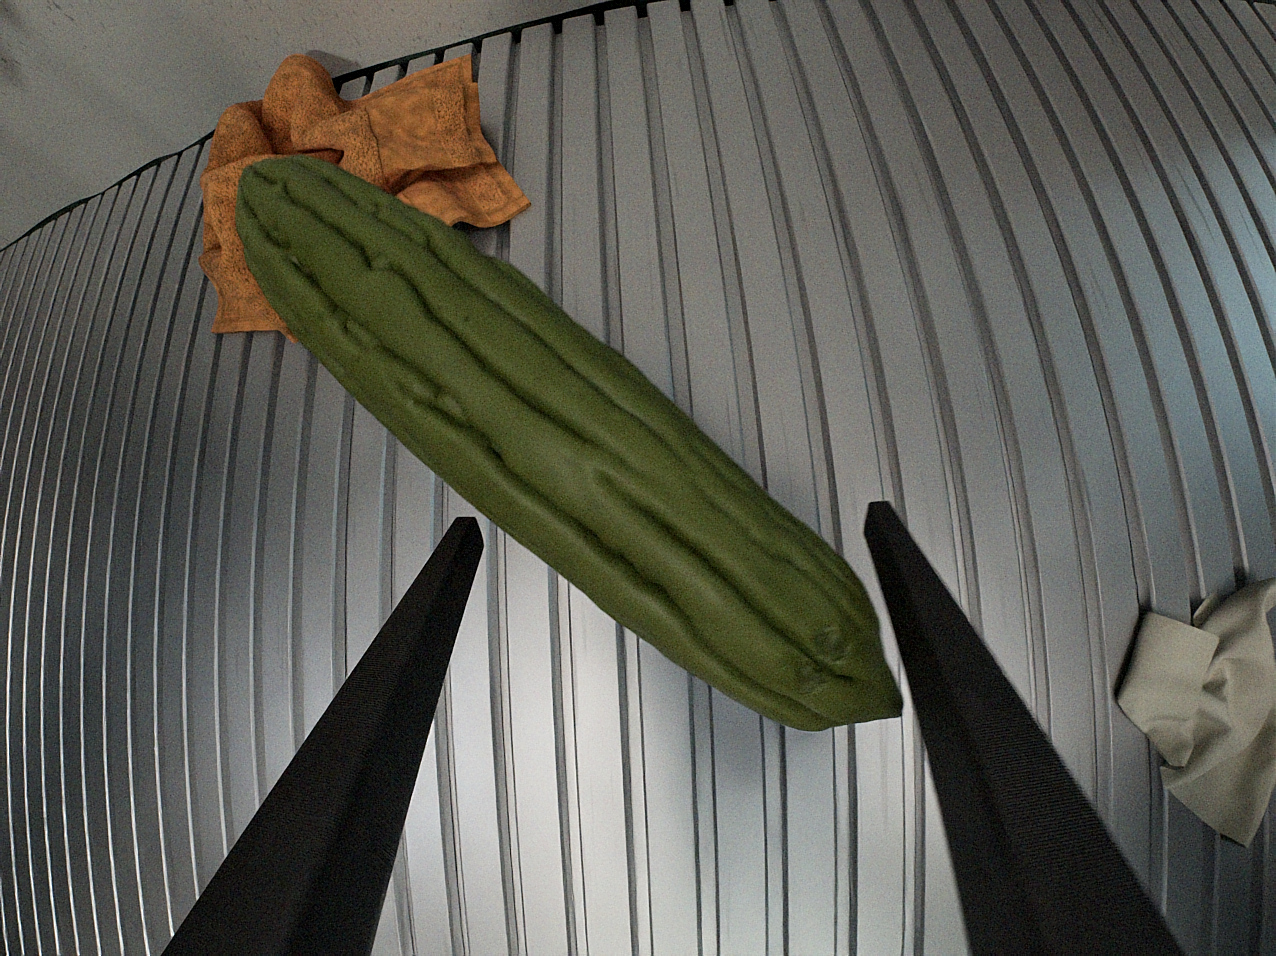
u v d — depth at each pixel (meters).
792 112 0.304
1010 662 0.222
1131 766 0.199
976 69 0.289
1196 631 0.187
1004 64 0.286
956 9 0.307
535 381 0.080
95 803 0.296
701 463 0.080
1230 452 0.216
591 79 0.337
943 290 0.264
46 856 0.296
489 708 0.263
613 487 0.078
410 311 0.081
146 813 0.286
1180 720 0.185
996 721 0.055
